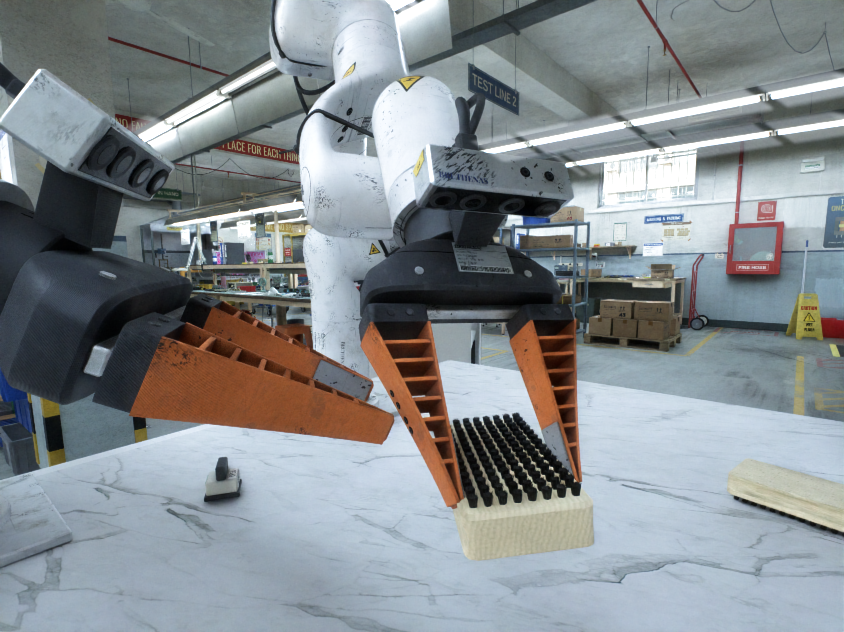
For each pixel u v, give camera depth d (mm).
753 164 6696
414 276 263
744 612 325
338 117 401
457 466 227
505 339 6281
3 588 358
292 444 646
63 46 1806
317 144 382
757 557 385
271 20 490
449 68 5370
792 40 4739
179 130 4904
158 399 155
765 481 459
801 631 307
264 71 3655
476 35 3658
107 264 188
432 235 287
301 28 482
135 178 200
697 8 4132
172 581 365
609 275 7689
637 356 5034
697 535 418
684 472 544
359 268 737
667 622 317
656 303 5352
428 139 312
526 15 3369
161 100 6259
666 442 636
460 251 284
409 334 270
